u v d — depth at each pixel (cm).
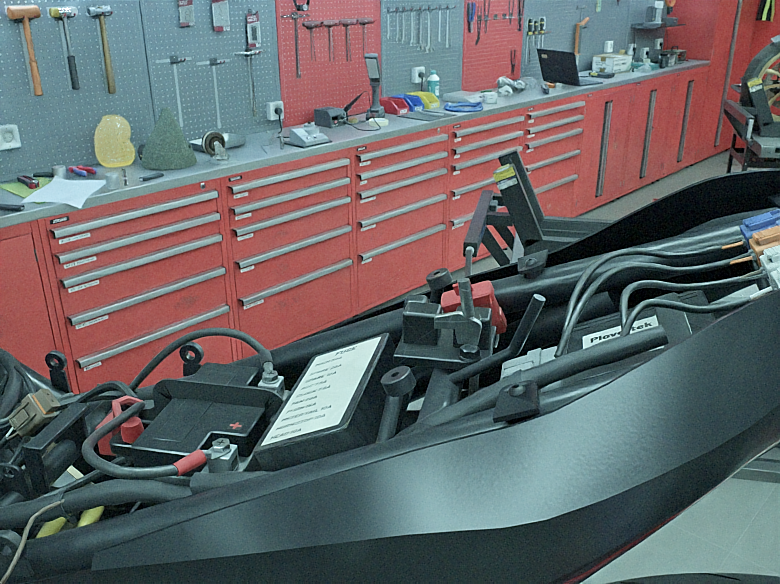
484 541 32.8
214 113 347.1
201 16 328.7
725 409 30.7
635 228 50.3
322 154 343.5
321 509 36.1
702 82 661.0
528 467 32.8
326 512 35.9
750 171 45.2
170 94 327.7
